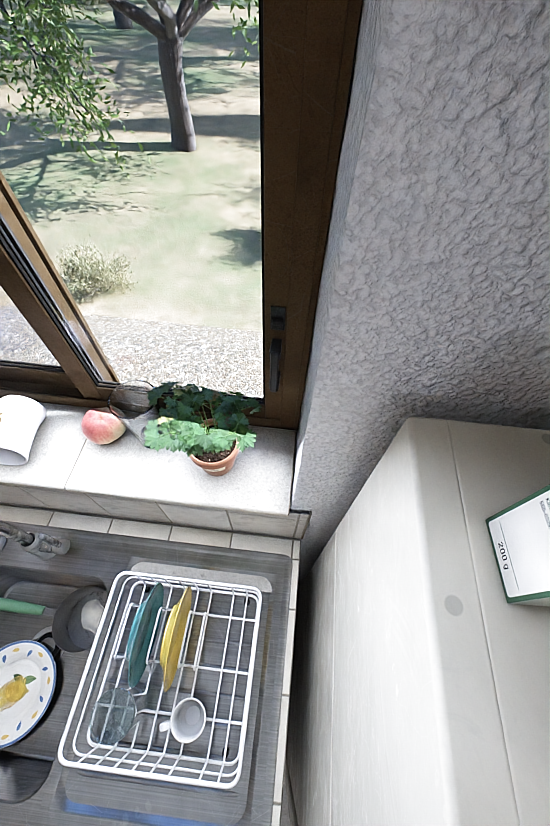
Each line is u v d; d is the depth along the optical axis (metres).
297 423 0.771
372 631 0.374
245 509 0.699
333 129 0.327
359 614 0.436
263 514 0.743
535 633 0.244
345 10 0.265
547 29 0.151
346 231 0.234
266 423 0.785
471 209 0.214
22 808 0.619
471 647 0.238
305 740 0.785
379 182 0.207
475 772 0.205
